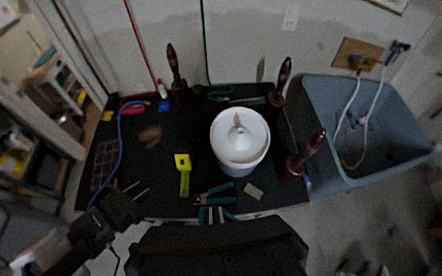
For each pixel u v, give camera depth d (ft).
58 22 1.316
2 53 2.329
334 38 2.057
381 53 2.134
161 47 2.066
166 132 2.143
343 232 3.479
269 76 2.705
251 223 0.303
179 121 2.235
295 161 1.482
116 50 1.938
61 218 3.459
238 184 1.790
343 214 3.737
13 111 2.210
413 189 3.810
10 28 2.432
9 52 2.535
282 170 1.638
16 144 2.505
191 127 2.183
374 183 4.118
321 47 2.212
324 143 1.913
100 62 2.018
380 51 2.102
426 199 3.528
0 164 2.109
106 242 0.791
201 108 2.353
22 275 0.403
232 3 1.691
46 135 3.132
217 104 2.391
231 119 1.811
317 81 2.413
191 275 0.185
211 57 2.320
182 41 2.047
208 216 0.433
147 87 2.617
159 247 0.231
